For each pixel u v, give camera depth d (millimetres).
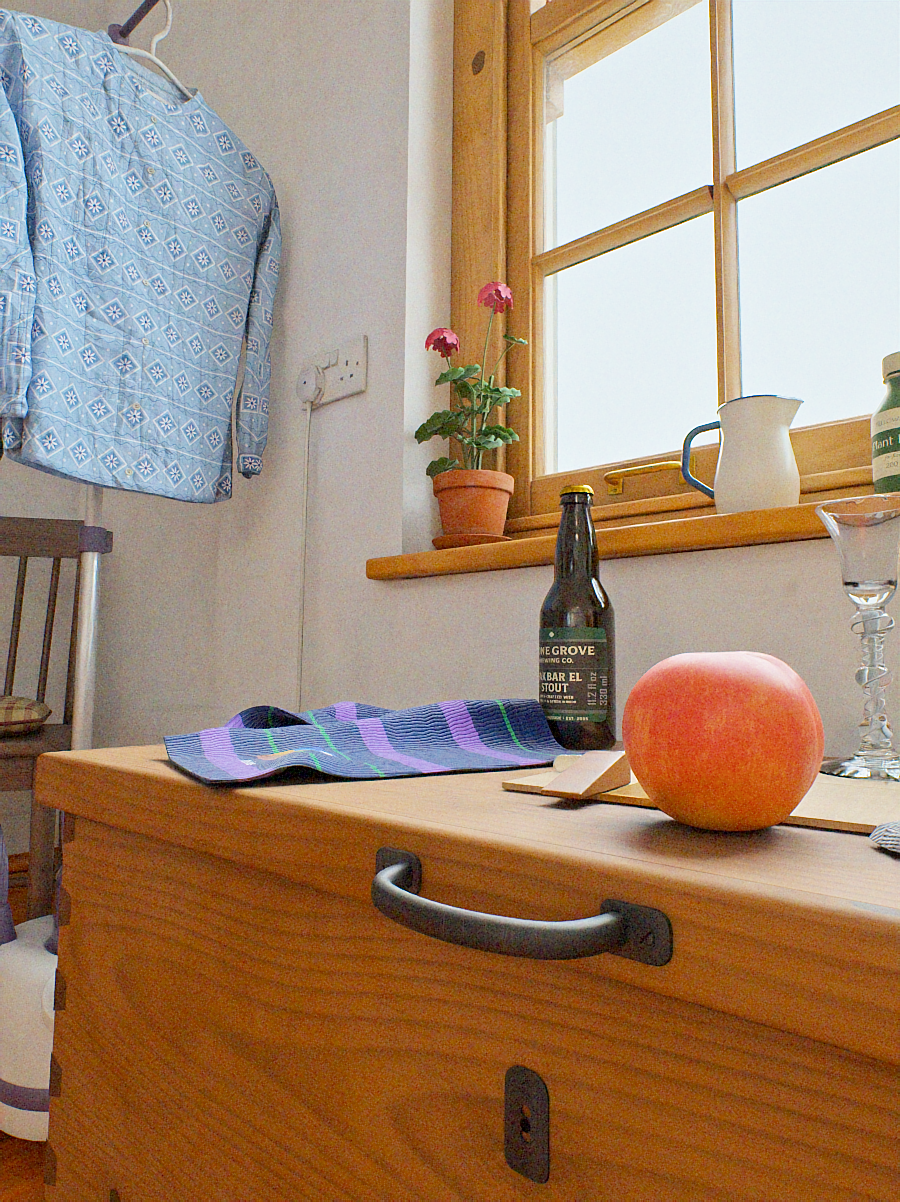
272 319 1232
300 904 394
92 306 1028
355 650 1096
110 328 1037
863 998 210
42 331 960
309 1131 376
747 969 231
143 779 478
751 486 724
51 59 993
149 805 470
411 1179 332
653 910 250
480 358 1107
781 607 713
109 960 520
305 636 1173
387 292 1109
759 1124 240
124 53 1088
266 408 1204
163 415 1066
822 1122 229
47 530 1504
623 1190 268
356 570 1107
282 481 1242
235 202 1191
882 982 208
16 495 1649
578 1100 282
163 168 1101
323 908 382
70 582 1727
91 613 1106
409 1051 338
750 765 291
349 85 1205
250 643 1267
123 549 1589
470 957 320
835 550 686
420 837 322
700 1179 251
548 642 646
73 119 1007
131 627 1541
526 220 1087
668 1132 259
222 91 1464
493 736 620
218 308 1162
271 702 1217
